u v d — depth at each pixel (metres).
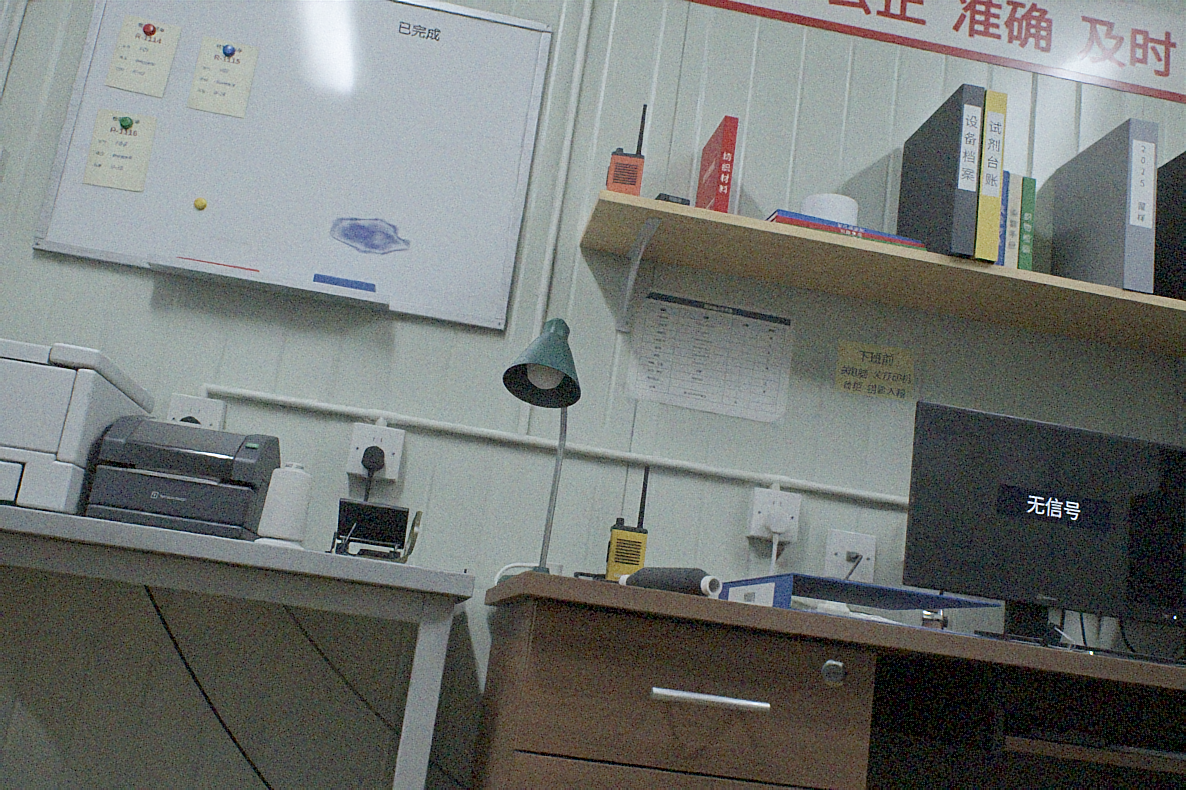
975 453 1.864
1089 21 2.326
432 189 2.031
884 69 2.233
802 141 2.175
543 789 1.219
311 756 1.826
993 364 2.145
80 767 1.772
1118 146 2.033
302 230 1.980
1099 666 1.300
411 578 1.446
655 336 2.053
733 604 1.249
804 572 2.010
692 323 2.068
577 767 1.229
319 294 1.922
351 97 2.041
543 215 2.066
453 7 2.101
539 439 1.968
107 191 1.941
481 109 2.075
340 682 1.855
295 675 1.846
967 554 1.828
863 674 1.297
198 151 1.979
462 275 2.008
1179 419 2.176
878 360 2.109
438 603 1.474
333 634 1.868
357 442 1.901
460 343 1.996
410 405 1.961
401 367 1.972
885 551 2.040
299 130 2.014
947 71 2.255
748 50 2.196
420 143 2.044
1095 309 2.010
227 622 1.847
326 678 1.853
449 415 1.968
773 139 2.167
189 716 1.810
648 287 2.070
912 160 2.136
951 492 1.844
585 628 1.259
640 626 1.269
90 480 1.524
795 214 1.910
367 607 1.463
